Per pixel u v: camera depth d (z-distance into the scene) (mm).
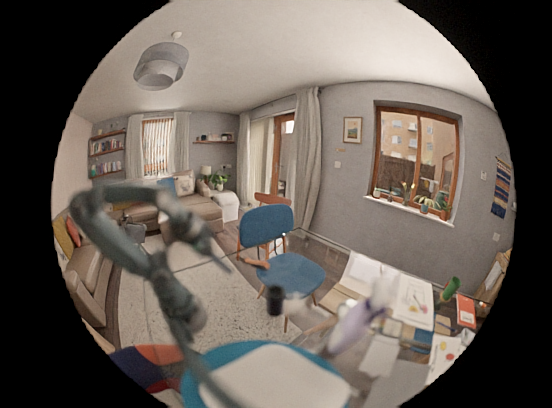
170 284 221
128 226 929
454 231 757
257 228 973
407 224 1237
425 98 716
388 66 709
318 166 1930
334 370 168
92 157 879
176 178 2331
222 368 150
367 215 1613
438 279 866
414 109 979
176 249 1569
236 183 3939
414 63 443
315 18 380
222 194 2601
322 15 331
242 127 3061
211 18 283
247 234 913
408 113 1079
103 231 98
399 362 118
